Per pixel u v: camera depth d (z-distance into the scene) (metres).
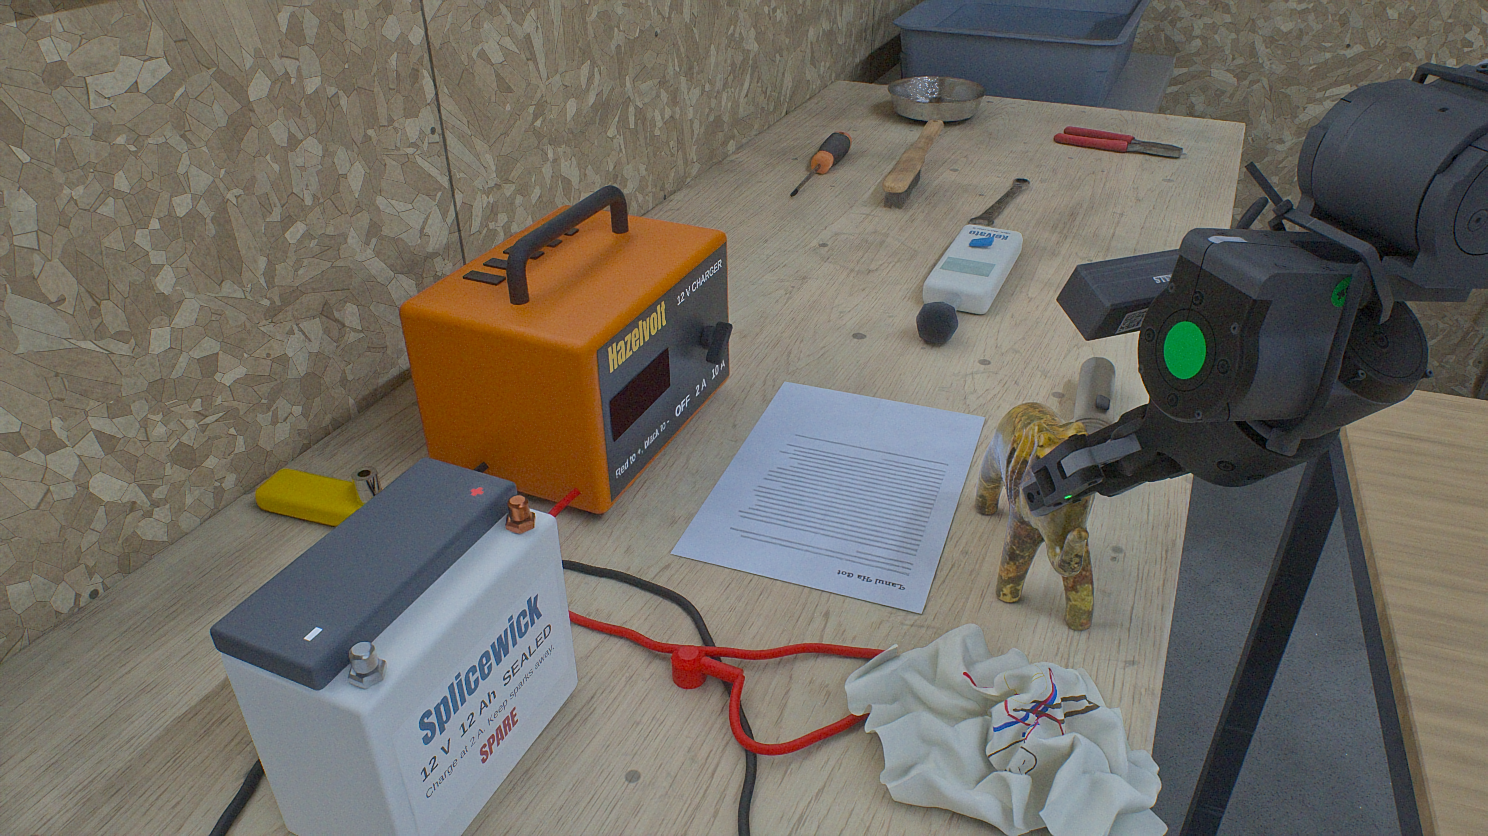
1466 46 1.897
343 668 0.458
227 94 0.708
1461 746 0.534
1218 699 1.775
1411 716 0.552
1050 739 0.533
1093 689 0.607
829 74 1.774
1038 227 1.224
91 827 0.543
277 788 0.515
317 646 0.451
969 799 0.530
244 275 0.753
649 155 1.261
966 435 0.847
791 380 0.927
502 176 1.005
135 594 0.696
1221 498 2.256
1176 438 0.499
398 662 0.463
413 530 0.519
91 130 0.627
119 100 0.639
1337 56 1.988
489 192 0.992
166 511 0.735
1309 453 0.475
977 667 0.598
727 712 0.604
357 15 0.797
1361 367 0.422
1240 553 2.100
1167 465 0.534
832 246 1.182
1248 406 0.408
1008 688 0.567
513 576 0.526
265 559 0.725
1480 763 0.525
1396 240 0.403
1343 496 0.767
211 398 0.749
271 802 0.555
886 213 1.267
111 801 0.556
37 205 0.607
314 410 0.845
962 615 0.671
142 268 0.678
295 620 0.465
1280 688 1.795
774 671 0.631
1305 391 0.411
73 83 0.611
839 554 0.722
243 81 0.717
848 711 0.604
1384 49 1.951
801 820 0.542
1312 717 1.740
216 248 0.726
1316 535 0.899
